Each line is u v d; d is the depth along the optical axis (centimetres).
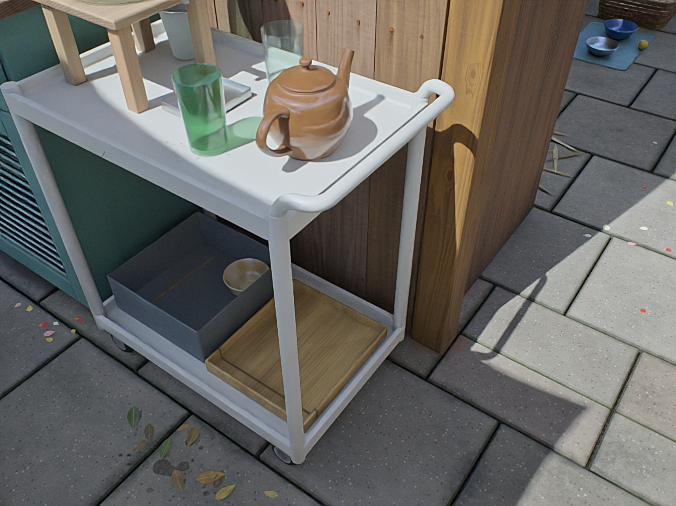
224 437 142.3
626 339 162.6
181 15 116.8
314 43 125.9
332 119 92.2
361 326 148.9
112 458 138.8
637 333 164.1
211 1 136.3
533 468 136.3
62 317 169.4
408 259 131.7
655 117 243.0
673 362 157.4
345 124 94.6
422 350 160.2
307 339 146.1
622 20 296.4
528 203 194.1
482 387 151.8
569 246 189.0
